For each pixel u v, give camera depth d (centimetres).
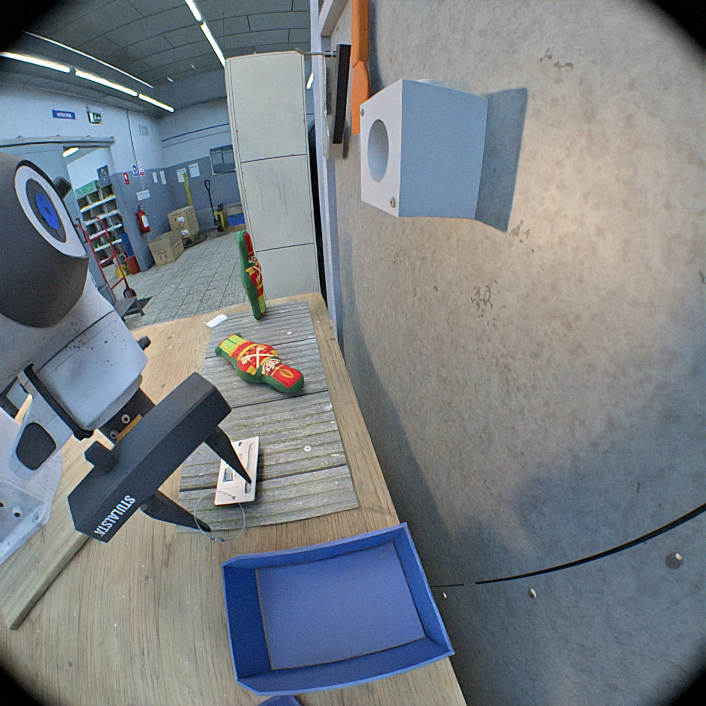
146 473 11.3
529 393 11.6
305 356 42.7
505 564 13.8
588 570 7.2
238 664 10.6
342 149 32.2
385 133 12.6
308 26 194.7
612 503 6.7
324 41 25.1
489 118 8.8
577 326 8.3
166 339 48.2
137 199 302.8
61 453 24.3
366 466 28.5
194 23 126.1
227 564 16.0
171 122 328.4
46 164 106.9
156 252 343.0
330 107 28.4
